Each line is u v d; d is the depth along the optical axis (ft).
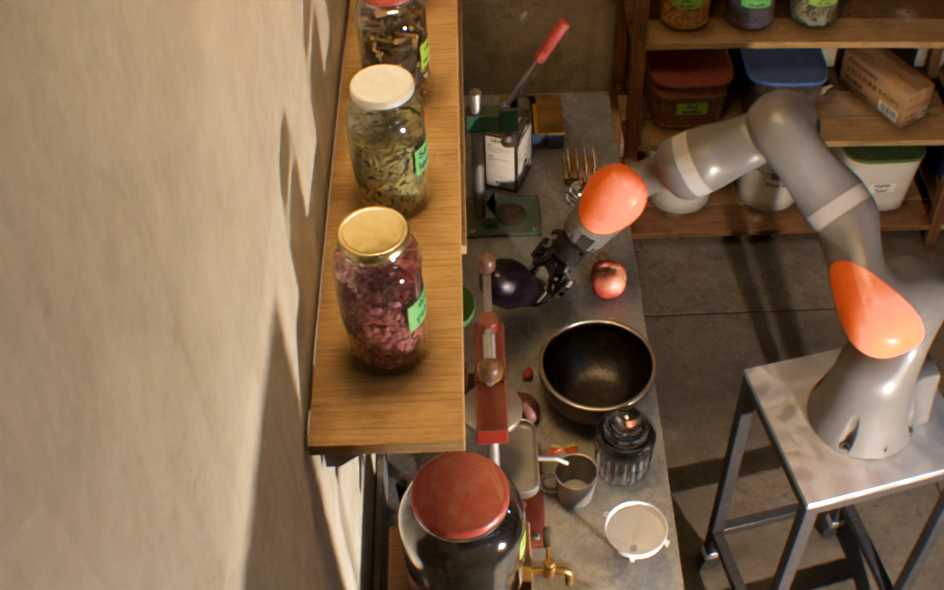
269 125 4.278
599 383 8.466
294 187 4.819
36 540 1.894
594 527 7.696
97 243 2.296
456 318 5.242
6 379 1.809
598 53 12.750
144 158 2.646
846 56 12.417
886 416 7.710
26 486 1.867
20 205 1.893
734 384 11.963
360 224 4.651
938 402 8.225
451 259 5.486
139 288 2.580
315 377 5.038
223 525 3.295
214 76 3.386
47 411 1.984
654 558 7.524
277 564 4.089
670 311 12.654
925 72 12.825
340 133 6.125
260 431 3.910
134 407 2.505
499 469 5.893
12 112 1.860
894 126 12.187
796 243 13.292
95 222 2.287
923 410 8.004
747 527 10.117
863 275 7.077
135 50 2.582
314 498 5.028
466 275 9.253
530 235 9.510
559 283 8.443
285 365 4.455
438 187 5.821
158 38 2.777
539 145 10.194
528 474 7.467
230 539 3.373
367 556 6.991
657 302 12.746
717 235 13.029
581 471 7.867
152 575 2.564
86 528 2.150
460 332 5.186
